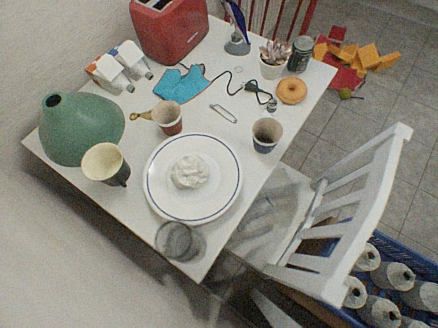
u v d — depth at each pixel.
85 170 0.617
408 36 1.887
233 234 0.900
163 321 0.476
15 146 0.790
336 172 0.777
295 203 0.937
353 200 0.580
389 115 1.603
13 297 0.259
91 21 0.785
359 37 1.905
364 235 0.447
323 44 1.740
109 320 0.346
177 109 0.712
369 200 0.500
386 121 1.585
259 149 0.678
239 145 0.733
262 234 0.896
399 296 0.886
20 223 0.443
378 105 1.639
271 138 0.717
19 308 0.250
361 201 0.540
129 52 0.783
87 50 0.825
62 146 0.680
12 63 0.664
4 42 0.626
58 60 0.762
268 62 0.738
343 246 0.471
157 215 0.657
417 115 1.594
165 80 0.849
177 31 0.779
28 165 0.864
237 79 0.838
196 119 0.778
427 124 1.563
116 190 0.691
